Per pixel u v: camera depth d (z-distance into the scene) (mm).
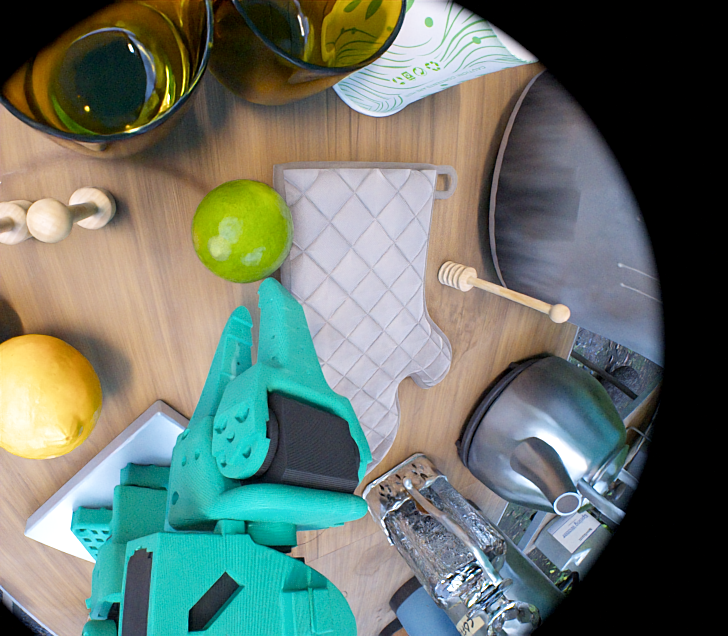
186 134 176
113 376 219
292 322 120
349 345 246
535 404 338
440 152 236
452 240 275
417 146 228
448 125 229
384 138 217
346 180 193
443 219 263
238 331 153
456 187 254
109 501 238
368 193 201
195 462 94
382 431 304
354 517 94
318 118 197
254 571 77
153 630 59
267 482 82
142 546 76
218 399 131
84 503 231
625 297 178
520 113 211
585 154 170
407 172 206
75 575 282
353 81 178
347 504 88
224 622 67
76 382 153
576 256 198
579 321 241
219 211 152
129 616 70
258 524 89
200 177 188
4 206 137
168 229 194
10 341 156
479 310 325
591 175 170
